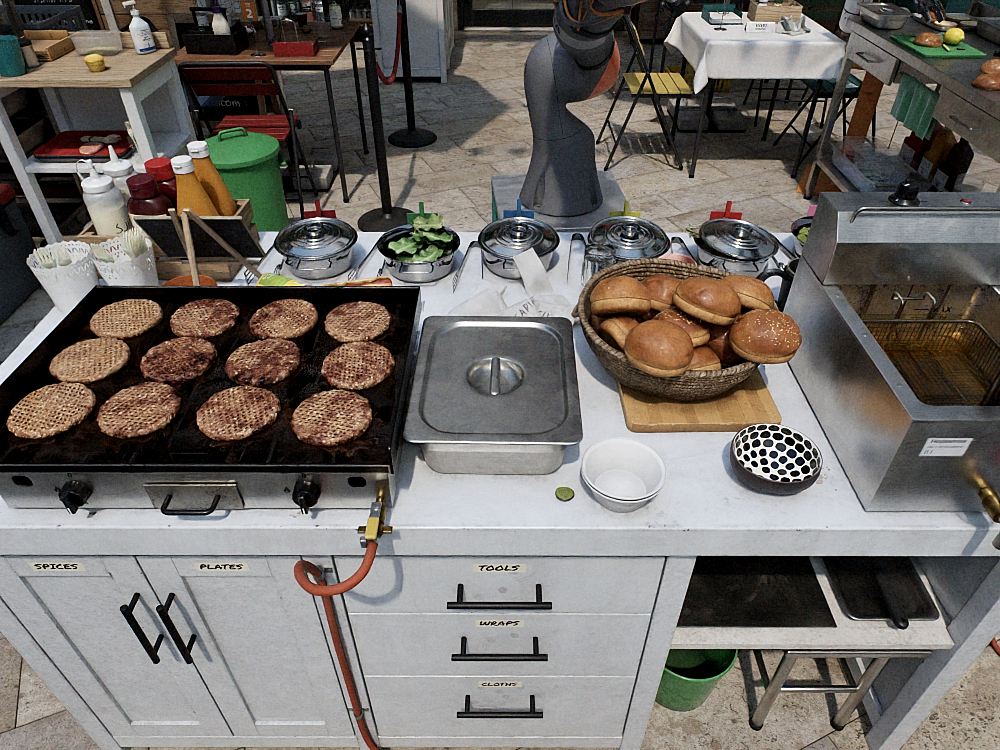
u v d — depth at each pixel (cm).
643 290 112.5
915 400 92.7
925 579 137.0
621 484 104.9
